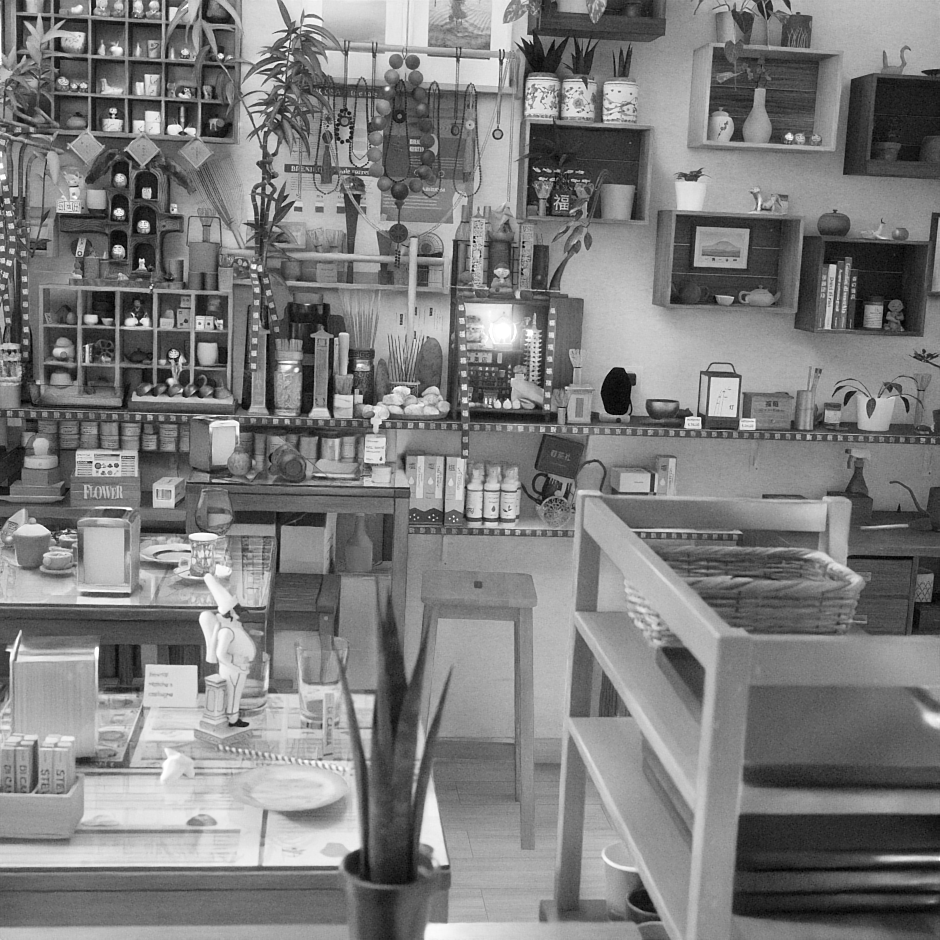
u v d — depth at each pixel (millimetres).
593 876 3954
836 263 4441
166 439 4354
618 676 1422
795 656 1085
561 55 4306
